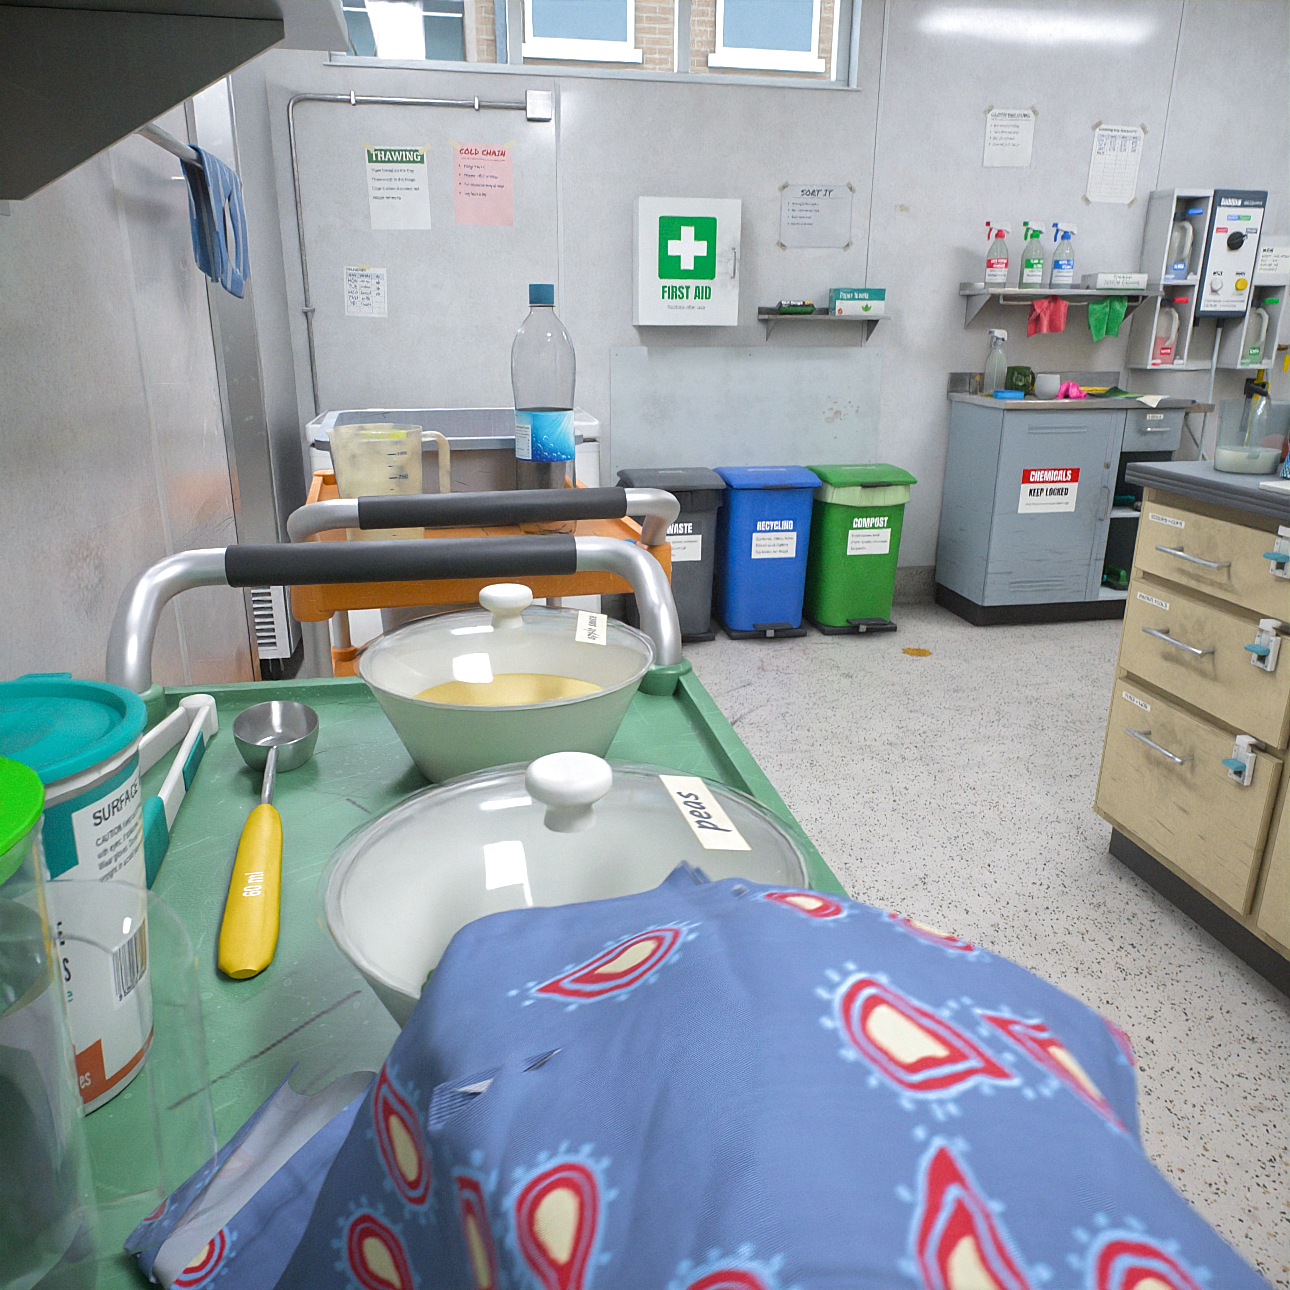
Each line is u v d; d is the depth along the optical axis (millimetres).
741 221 3853
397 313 3730
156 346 1165
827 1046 162
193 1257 325
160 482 1147
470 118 3578
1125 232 4142
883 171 3893
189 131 1367
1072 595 4081
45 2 714
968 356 4181
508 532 1473
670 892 230
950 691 3397
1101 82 3941
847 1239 132
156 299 1175
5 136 743
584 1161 153
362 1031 445
